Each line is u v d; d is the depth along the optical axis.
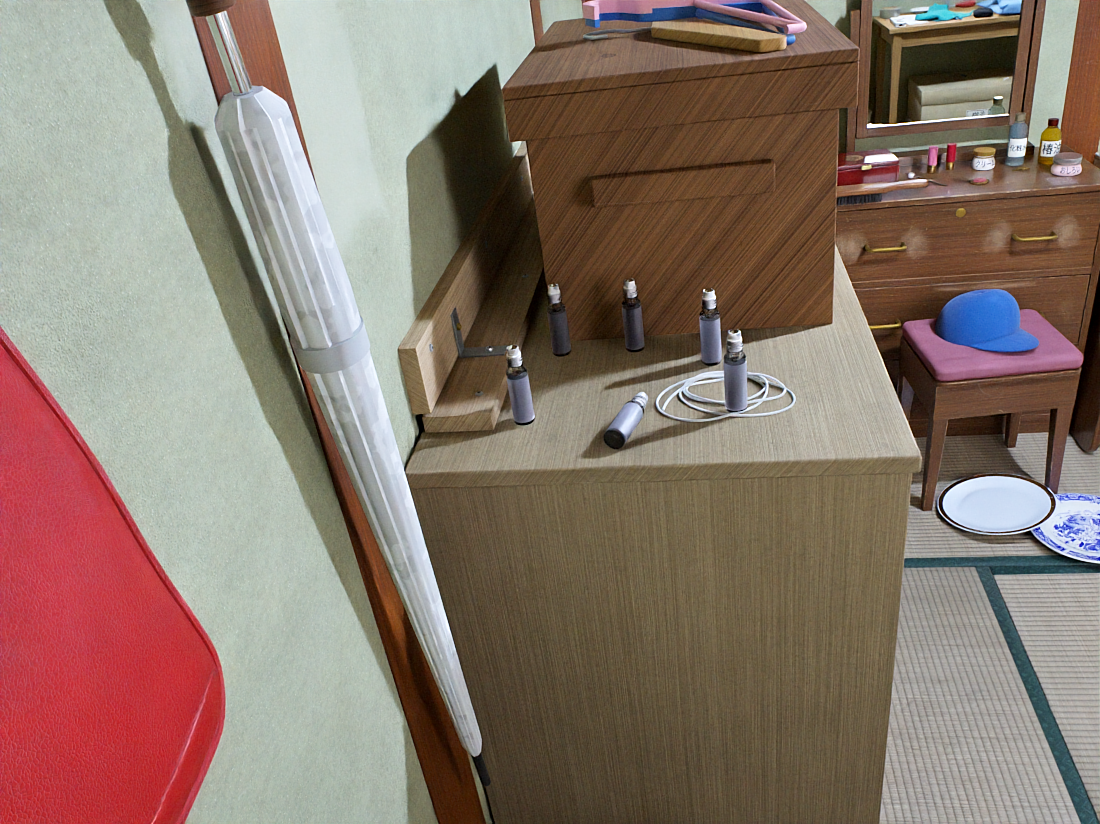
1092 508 2.182
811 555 0.796
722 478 0.761
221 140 0.490
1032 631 1.895
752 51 0.842
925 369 2.145
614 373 0.916
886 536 0.775
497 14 1.303
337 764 0.649
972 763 1.643
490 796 1.035
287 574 0.587
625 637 0.876
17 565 0.217
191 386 0.488
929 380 2.137
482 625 0.893
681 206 0.901
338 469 0.670
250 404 0.550
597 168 0.890
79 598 0.238
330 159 0.687
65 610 0.231
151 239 0.458
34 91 0.381
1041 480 2.325
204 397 0.500
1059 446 2.170
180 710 0.273
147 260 0.454
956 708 1.752
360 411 0.602
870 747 0.913
